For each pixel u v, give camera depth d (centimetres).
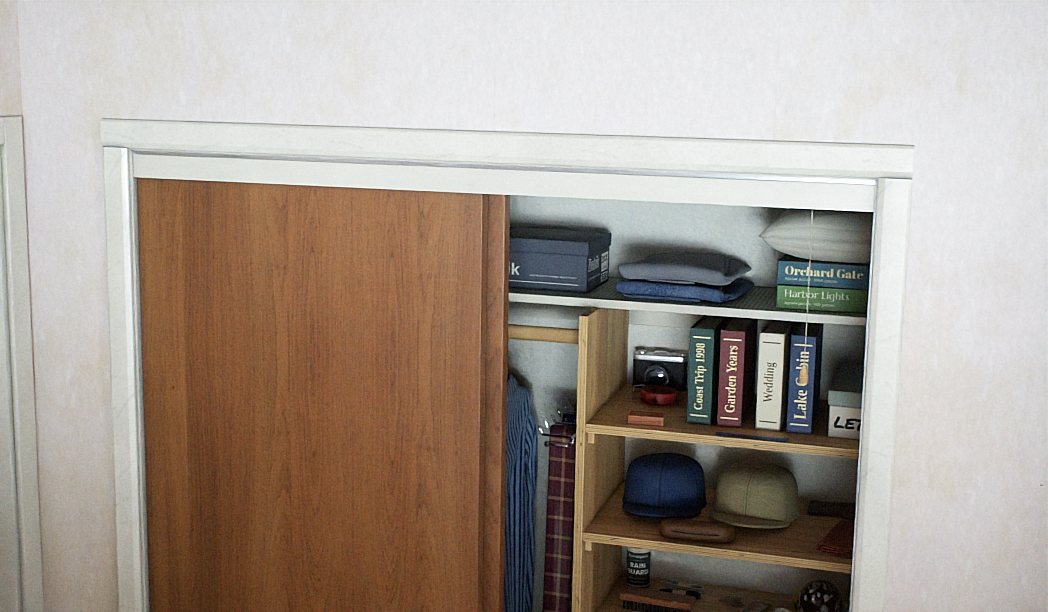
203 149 270.2
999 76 225.7
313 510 278.0
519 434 318.3
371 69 258.2
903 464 240.2
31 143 282.9
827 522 301.1
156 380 284.2
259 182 269.2
